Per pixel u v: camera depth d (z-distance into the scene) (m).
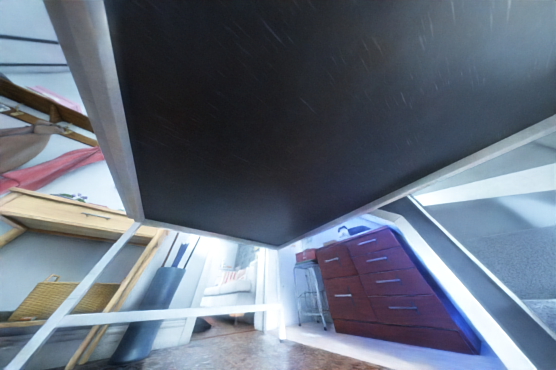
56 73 1.486
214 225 0.952
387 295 0.910
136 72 0.310
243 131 0.425
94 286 0.713
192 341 0.997
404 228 0.711
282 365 0.598
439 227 0.618
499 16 0.260
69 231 0.862
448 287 0.529
